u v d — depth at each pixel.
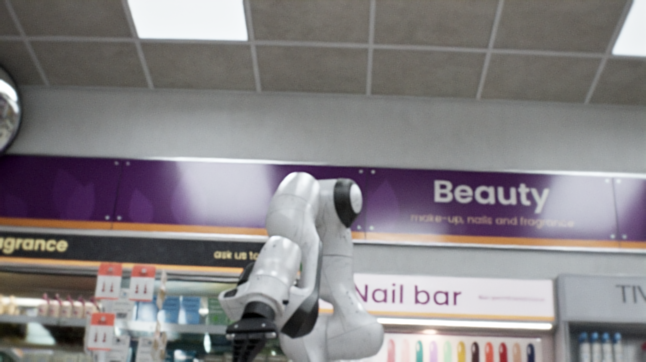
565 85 4.794
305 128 4.908
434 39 4.500
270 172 4.768
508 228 4.605
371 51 4.606
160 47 4.664
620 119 4.913
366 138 4.876
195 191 4.723
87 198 4.714
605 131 4.879
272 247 1.828
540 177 4.734
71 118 4.959
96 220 4.656
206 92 5.018
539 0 4.181
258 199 4.698
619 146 4.836
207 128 4.917
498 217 4.634
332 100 4.987
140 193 4.722
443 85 4.859
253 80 4.905
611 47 4.459
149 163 4.802
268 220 2.031
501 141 4.858
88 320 1.883
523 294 4.290
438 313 4.254
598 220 4.618
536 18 4.302
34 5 4.381
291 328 1.859
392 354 4.299
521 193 4.694
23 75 4.949
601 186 4.706
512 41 4.477
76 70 4.887
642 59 4.527
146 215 4.665
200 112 4.963
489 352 4.296
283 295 1.759
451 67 4.706
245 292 1.754
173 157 4.839
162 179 4.758
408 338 4.334
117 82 4.979
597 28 4.340
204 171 4.776
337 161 4.815
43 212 4.680
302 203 2.037
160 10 4.377
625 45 4.435
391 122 4.919
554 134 4.874
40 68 4.870
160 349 1.928
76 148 4.873
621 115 4.924
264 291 1.737
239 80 4.911
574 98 4.901
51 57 4.784
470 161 4.805
